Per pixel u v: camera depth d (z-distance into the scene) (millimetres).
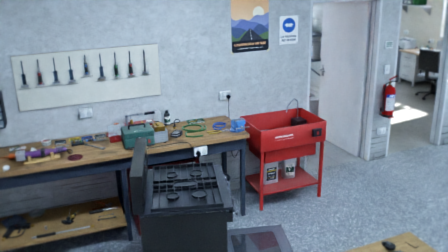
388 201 4544
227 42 4351
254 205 4543
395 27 5075
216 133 4054
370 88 5277
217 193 3092
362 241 3878
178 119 4229
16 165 3446
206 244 2972
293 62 4699
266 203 4577
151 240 2905
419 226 4073
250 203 4585
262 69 4585
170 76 4237
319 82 6496
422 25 9383
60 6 3687
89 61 3897
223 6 4226
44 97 3842
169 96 4293
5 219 3890
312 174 5207
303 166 5166
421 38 9466
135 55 4035
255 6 4347
